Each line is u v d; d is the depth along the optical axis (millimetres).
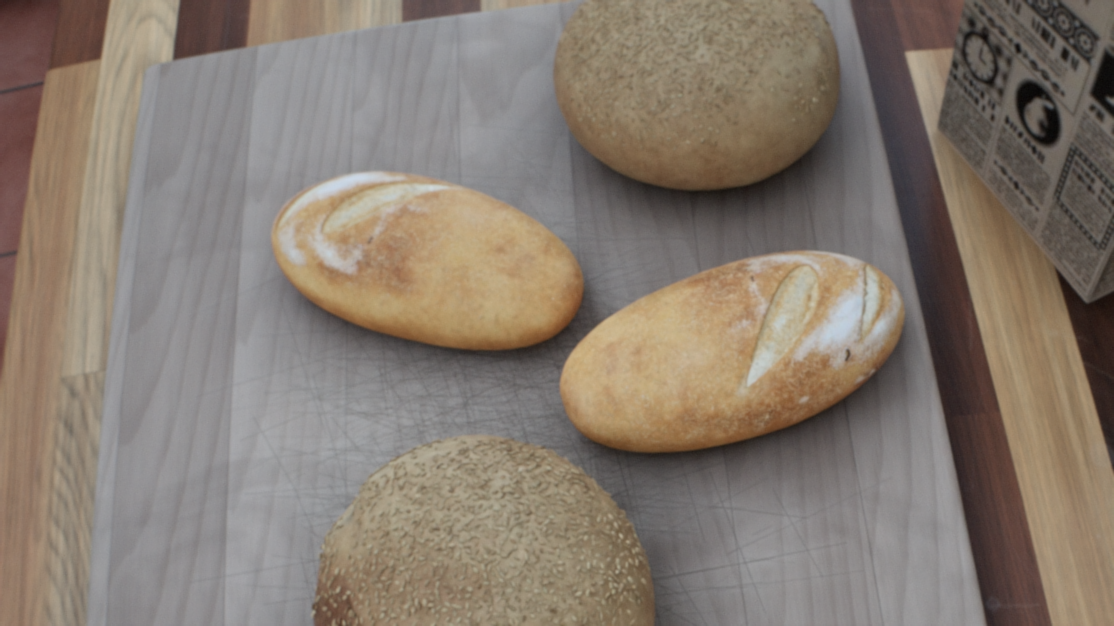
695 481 559
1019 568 594
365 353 583
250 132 630
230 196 616
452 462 485
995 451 615
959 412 622
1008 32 590
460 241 550
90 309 648
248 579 545
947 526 552
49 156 686
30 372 636
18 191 1815
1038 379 628
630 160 579
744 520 553
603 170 617
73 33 720
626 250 601
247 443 568
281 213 572
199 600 542
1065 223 627
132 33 718
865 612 539
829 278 544
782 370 533
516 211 567
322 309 592
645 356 532
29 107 1874
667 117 558
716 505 555
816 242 601
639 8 559
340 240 552
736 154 571
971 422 620
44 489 612
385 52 647
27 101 1878
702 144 565
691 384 530
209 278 599
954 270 650
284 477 562
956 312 641
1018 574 593
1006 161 644
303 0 722
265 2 723
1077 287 643
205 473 563
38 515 607
